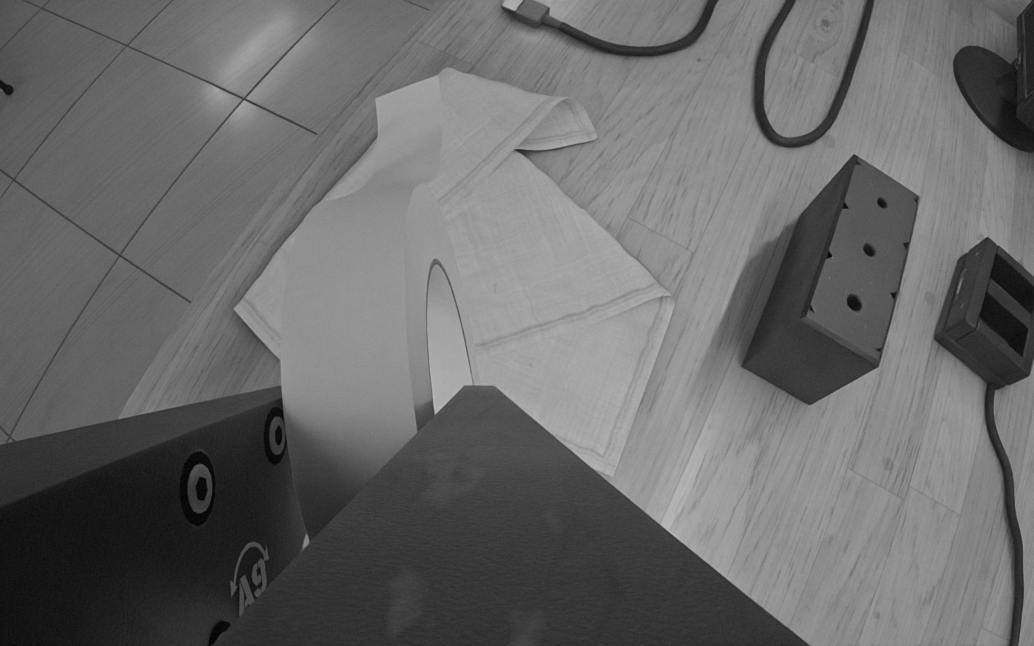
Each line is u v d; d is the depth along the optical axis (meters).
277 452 0.089
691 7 0.434
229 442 0.075
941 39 0.481
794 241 0.368
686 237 0.371
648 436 0.332
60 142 1.278
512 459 0.058
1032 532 0.348
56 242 1.205
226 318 0.317
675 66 0.412
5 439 1.059
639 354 0.343
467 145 0.360
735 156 0.396
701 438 0.335
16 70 1.321
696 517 0.322
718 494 0.327
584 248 0.351
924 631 0.319
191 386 0.304
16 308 1.144
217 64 1.401
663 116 0.397
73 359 1.138
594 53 0.405
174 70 1.381
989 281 0.359
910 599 0.324
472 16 0.402
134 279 1.211
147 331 1.184
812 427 0.347
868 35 0.461
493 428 0.073
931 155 0.429
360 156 0.357
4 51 1.335
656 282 0.348
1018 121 0.453
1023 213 0.431
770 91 0.419
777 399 0.349
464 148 0.359
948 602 0.327
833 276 0.295
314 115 1.390
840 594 0.320
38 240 1.198
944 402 0.365
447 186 0.353
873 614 0.319
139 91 1.350
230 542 0.074
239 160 1.329
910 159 0.423
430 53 0.387
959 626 0.323
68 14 1.399
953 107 0.452
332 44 1.461
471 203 0.354
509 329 0.335
